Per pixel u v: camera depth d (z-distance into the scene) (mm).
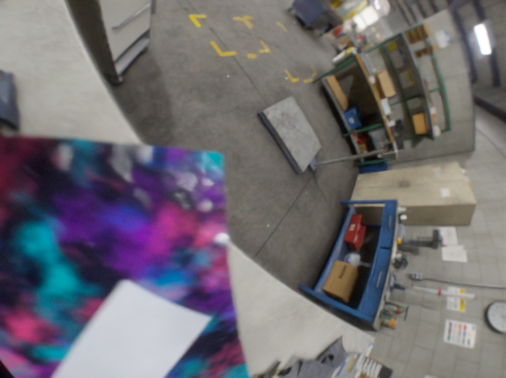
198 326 75
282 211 1330
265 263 1135
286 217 1351
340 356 188
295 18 2513
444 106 1433
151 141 756
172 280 75
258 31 1538
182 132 883
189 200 93
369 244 1779
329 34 4347
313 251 1550
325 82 2061
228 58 1182
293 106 1526
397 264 920
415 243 1178
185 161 96
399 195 1632
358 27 7085
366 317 722
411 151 2284
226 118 1103
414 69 1415
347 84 2368
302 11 2205
